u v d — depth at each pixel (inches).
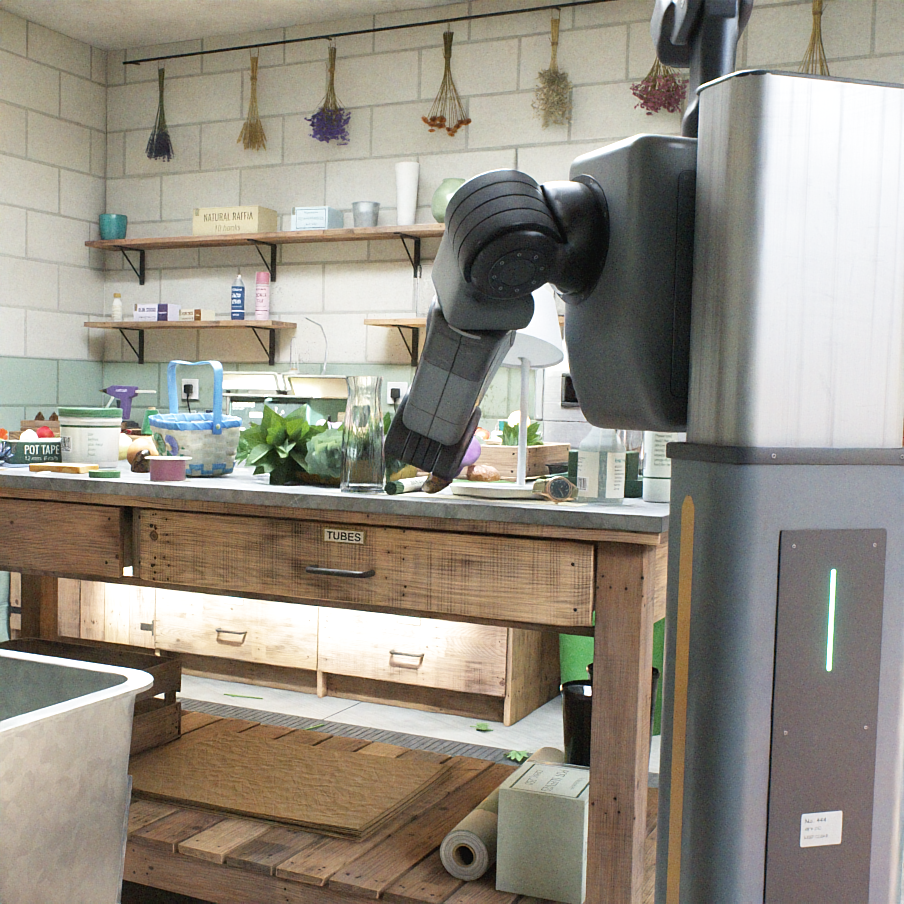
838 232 46.76
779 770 46.75
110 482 93.16
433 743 153.00
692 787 47.41
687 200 50.07
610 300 51.26
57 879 33.48
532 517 77.81
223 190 206.74
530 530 78.08
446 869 88.28
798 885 47.34
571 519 76.64
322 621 173.61
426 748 150.81
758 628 46.17
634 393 51.01
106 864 35.34
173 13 194.13
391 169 192.21
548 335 82.80
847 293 47.05
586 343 53.38
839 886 47.89
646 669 77.72
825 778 47.37
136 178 214.88
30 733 31.87
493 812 91.64
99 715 34.30
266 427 94.26
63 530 96.57
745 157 45.85
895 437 48.14
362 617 170.61
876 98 46.84
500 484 88.55
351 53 194.53
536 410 163.75
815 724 47.07
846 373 47.27
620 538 75.41
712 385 47.25
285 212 201.39
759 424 46.34
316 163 198.39
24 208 200.80
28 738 31.83
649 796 107.18
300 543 86.70
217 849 92.44
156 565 92.57
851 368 47.32
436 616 83.54
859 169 46.84
